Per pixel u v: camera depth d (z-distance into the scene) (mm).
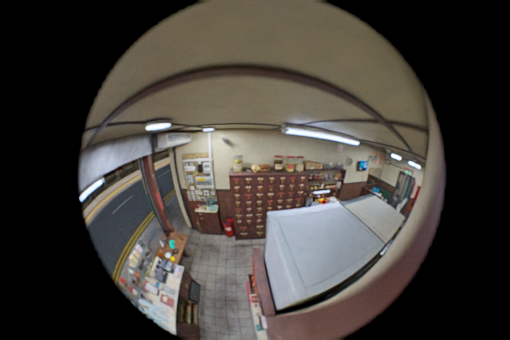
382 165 3277
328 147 2559
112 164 373
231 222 2753
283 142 2364
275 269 498
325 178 2686
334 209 733
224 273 1640
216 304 919
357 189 3288
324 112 465
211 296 1063
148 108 243
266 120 1014
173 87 181
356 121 415
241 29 56
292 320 62
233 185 2080
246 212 2312
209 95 310
